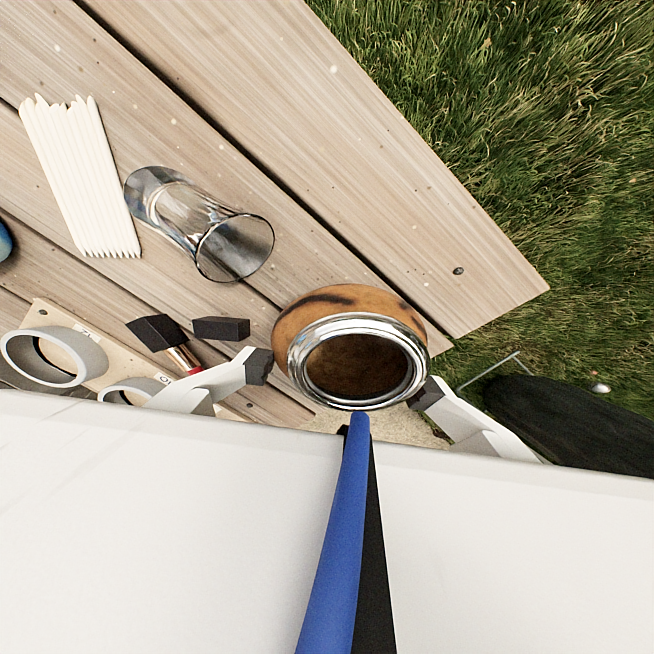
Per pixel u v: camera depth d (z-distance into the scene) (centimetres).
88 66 10.3
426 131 62.0
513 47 53.0
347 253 13.0
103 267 14.7
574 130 59.5
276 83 10.1
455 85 55.4
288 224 12.6
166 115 10.9
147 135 11.3
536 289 13.1
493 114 59.4
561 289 75.6
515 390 77.4
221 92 10.4
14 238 14.3
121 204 12.4
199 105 10.7
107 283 15.2
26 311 16.8
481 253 12.5
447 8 48.6
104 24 10.2
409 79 55.7
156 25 9.6
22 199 13.2
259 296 15.0
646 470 44.0
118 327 16.7
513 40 52.9
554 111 57.9
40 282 15.5
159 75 11.0
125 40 10.0
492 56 54.9
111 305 15.9
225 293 14.8
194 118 10.8
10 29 10.0
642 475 44.1
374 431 114.9
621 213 65.9
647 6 46.5
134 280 14.9
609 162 60.6
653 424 53.7
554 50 52.6
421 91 58.6
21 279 15.6
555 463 113.8
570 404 62.7
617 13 49.6
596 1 50.0
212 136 11.1
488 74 55.1
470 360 92.7
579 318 81.4
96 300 15.8
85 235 13.3
